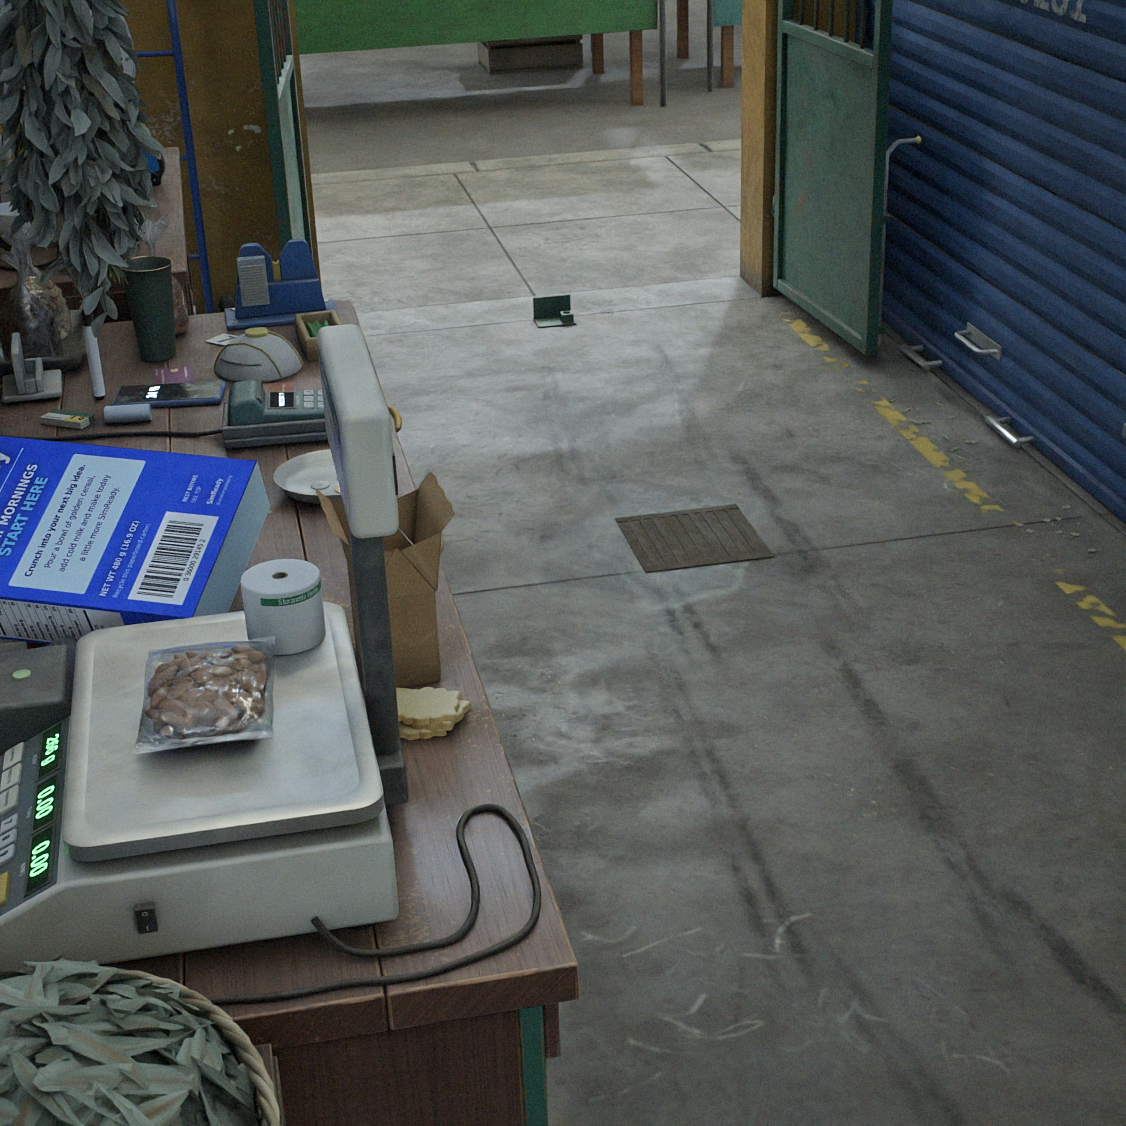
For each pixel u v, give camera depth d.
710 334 5.451
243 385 2.309
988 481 4.385
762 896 2.915
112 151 1.840
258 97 5.181
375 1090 1.373
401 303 5.837
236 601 1.894
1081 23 4.149
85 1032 0.999
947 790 3.174
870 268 4.970
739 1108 2.483
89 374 2.557
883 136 4.815
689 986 2.719
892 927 2.831
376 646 1.449
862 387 4.998
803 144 5.327
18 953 1.308
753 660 3.621
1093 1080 2.508
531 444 4.703
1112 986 2.686
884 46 4.709
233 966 1.347
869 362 5.179
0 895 1.315
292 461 2.185
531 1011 1.372
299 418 2.279
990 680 3.516
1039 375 4.523
